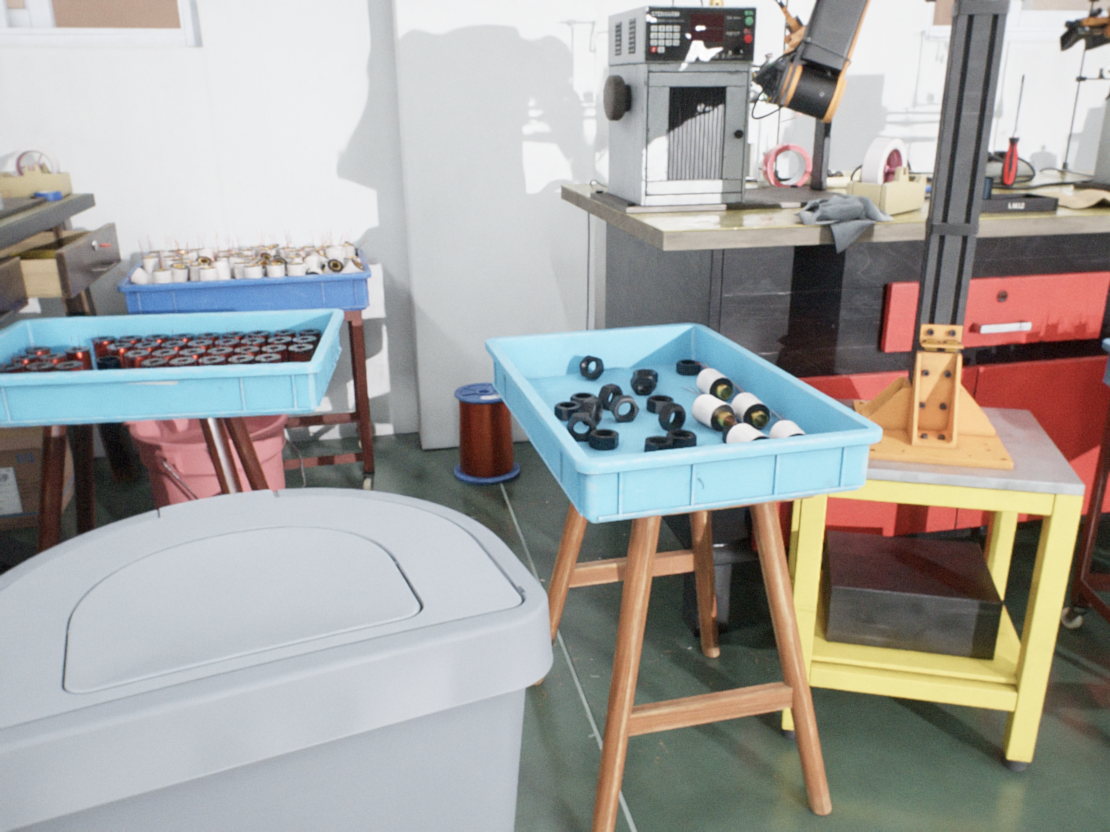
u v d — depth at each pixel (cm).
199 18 239.6
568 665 167.5
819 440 105.8
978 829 129.9
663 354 157.3
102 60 232.9
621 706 122.1
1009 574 197.6
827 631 146.7
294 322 168.9
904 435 140.0
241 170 248.0
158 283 208.8
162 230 248.8
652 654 170.6
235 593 76.3
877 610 143.6
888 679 140.6
